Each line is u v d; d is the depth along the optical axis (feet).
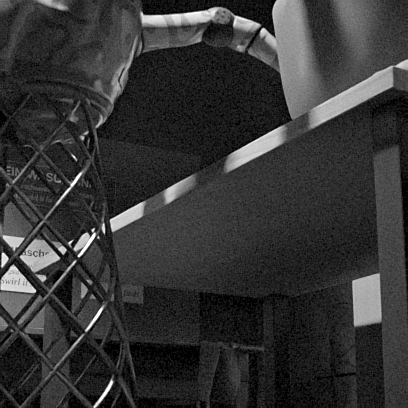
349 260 6.891
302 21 4.746
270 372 8.049
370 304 7.796
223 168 4.950
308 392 17.077
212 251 6.628
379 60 4.537
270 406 7.982
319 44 4.656
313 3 4.702
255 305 16.979
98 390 13.466
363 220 5.803
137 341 13.445
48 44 4.510
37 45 4.495
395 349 3.716
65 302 7.232
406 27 4.566
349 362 16.597
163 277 7.512
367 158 4.664
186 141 17.062
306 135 4.352
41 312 14.961
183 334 16.092
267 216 5.723
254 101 18.012
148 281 7.670
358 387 7.792
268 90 18.237
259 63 18.281
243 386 14.569
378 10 4.566
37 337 13.050
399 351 3.693
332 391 16.766
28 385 12.991
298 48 4.761
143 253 6.697
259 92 18.120
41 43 4.500
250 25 5.771
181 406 15.767
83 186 15.800
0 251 4.662
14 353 12.948
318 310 17.596
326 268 7.161
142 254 6.727
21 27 4.480
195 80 17.462
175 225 5.939
